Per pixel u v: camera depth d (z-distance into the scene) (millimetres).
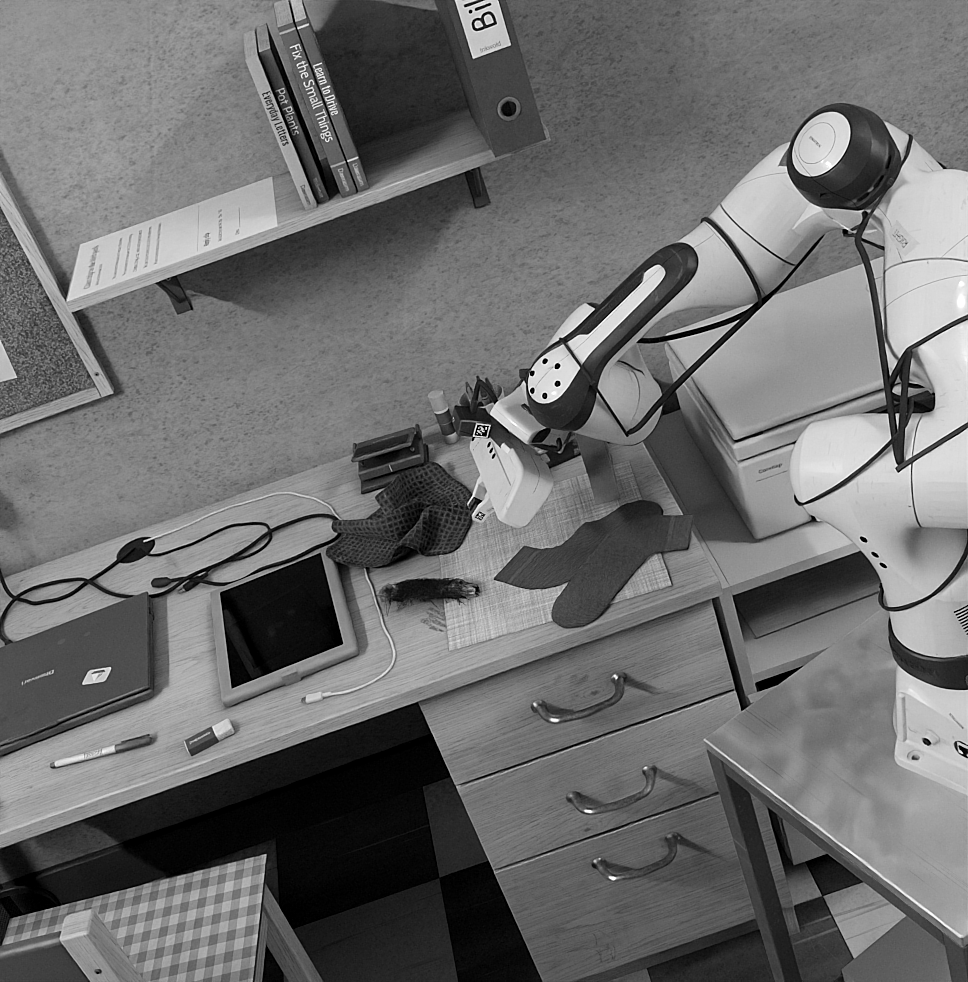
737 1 1951
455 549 1889
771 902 1686
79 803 1692
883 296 1320
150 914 1919
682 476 2103
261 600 1906
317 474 2183
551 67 1956
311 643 1789
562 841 1888
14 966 1444
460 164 1792
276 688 1762
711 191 2094
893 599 1351
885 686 1534
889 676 1544
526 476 1645
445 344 2153
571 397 1519
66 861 2574
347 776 2564
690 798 1886
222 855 2615
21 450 2127
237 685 1763
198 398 2131
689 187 2084
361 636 1798
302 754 2534
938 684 1365
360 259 2057
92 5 1814
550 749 1797
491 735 1768
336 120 1751
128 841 2573
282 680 1753
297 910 2448
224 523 2144
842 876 2163
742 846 1628
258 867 1931
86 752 1772
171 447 2167
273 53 1730
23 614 2102
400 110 1952
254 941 1821
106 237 1967
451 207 2039
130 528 2230
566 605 1713
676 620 1720
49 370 2054
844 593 2039
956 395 1240
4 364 2036
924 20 2010
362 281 2076
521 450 1691
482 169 2017
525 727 1770
